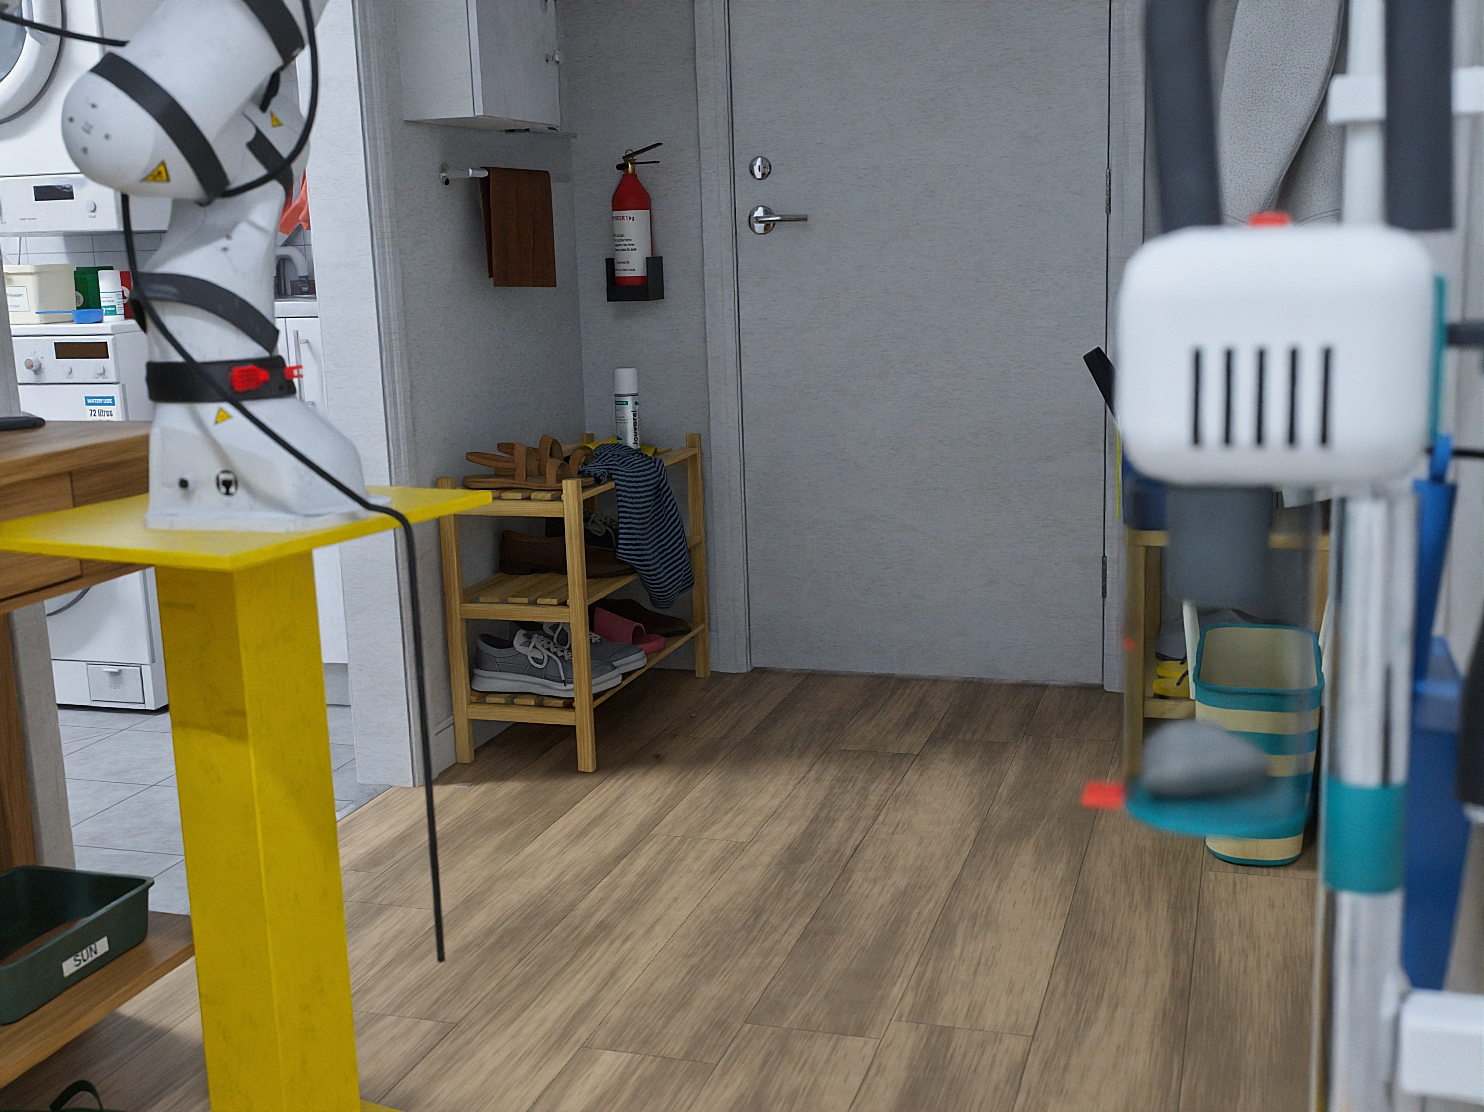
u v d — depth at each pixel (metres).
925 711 3.388
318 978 1.557
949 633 3.586
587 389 3.730
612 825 2.787
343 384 2.897
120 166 1.313
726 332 3.590
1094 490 3.429
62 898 1.921
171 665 1.488
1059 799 2.841
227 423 1.398
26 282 3.458
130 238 1.404
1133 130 3.248
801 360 3.565
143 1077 1.990
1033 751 3.106
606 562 3.214
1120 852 2.593
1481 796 0.732
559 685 3.099
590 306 3.688
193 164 1.351
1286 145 2.283
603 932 2.357
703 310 3.609
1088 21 3.251
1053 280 3.370
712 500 3.692
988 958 2.232
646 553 3.216
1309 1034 1.998
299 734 1.513
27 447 1.636
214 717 1.475
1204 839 2.636
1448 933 0.796
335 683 3.582
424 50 2.885
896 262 3.460
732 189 3.535
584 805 2.891
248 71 1.347
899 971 2.201
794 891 2.481
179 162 1.340
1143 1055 1.959
